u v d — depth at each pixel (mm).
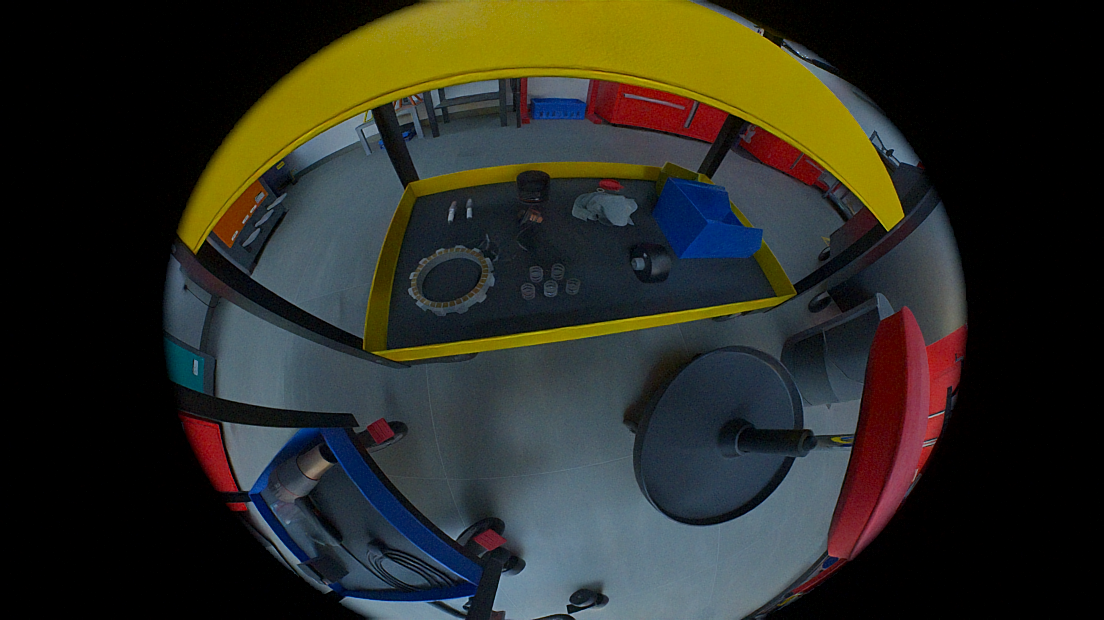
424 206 433
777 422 378
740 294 394
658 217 436
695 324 583
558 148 933
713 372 422
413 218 416
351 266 584
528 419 464
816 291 709
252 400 328
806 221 995
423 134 1017
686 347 555
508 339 284
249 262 492
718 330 581
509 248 392
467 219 418
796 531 265
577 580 271
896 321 72
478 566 170
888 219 78
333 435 212
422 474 384
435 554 148
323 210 714
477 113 1220
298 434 183
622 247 411
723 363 431
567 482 411
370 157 948
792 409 389
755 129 1143
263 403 344
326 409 404
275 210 604
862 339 268
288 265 572
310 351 459
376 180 800
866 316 268
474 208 432
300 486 133
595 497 397
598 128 1133
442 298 345
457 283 358
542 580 267
